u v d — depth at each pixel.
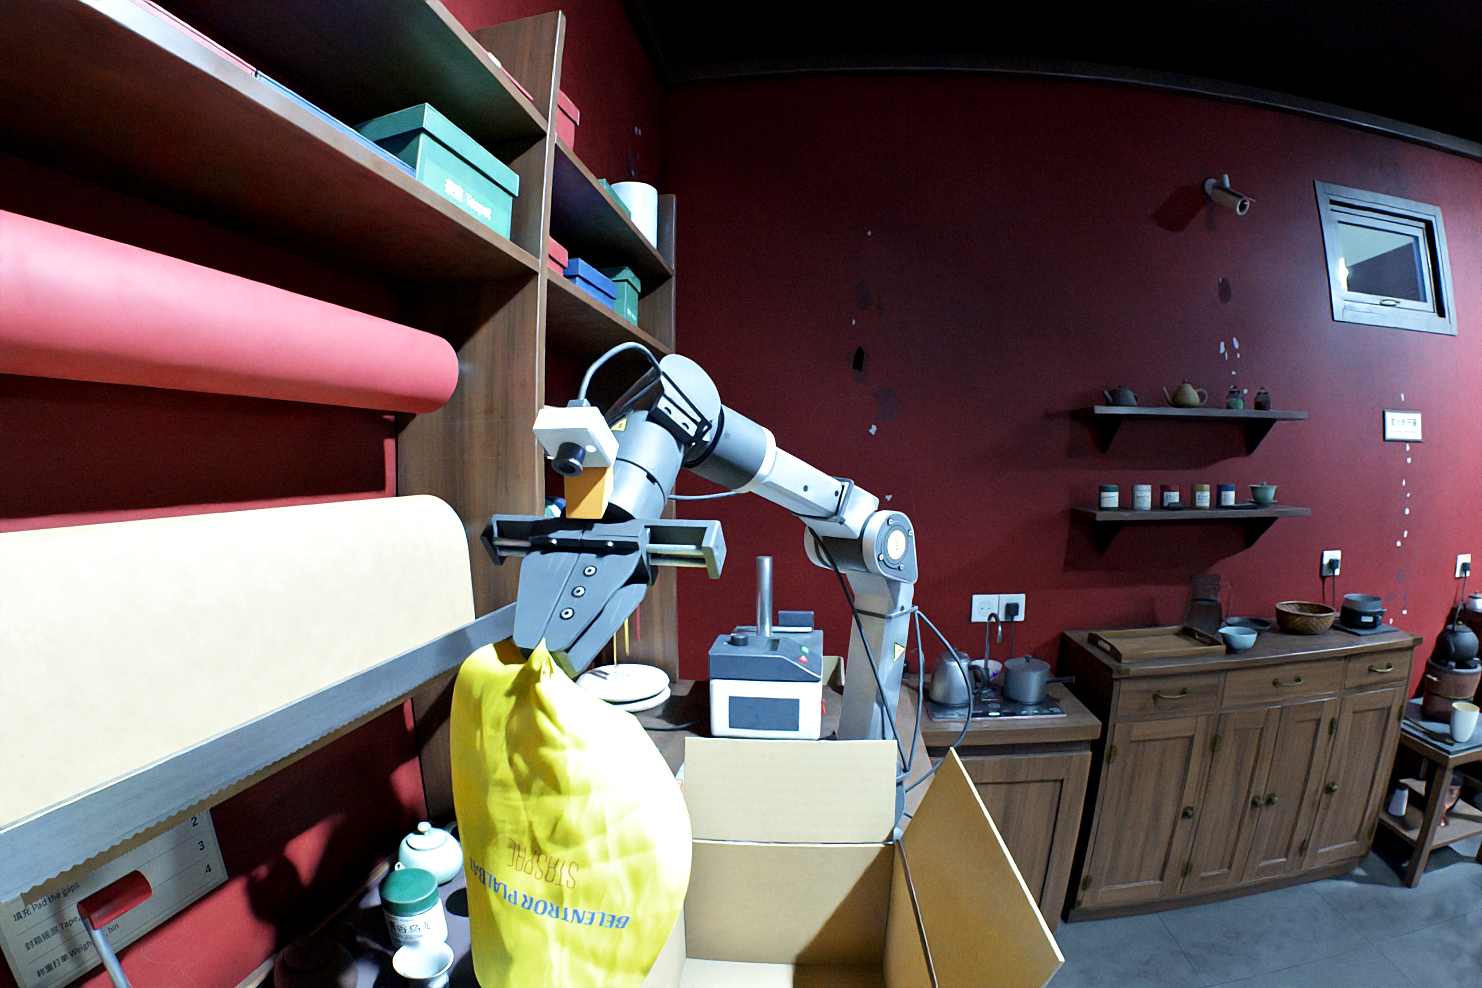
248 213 0.424
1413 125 1.451
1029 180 1.779
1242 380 1.684
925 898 0.394
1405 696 1.257
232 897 0.409
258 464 0.508
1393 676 1.267
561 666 0.304
